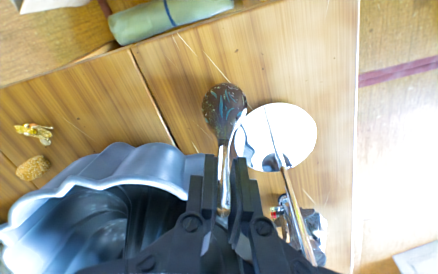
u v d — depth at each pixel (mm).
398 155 1159
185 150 276
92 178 182
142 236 249
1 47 875
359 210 1381
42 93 237
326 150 277
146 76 227
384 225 1458
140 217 265
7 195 317
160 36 215
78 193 288
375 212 1391
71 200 291
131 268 88
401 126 1067
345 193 316
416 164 1190
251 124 250
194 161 231
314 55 217
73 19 824
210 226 107
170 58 218
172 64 221
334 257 401
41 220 253
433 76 939
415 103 1004
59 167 291
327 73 226
